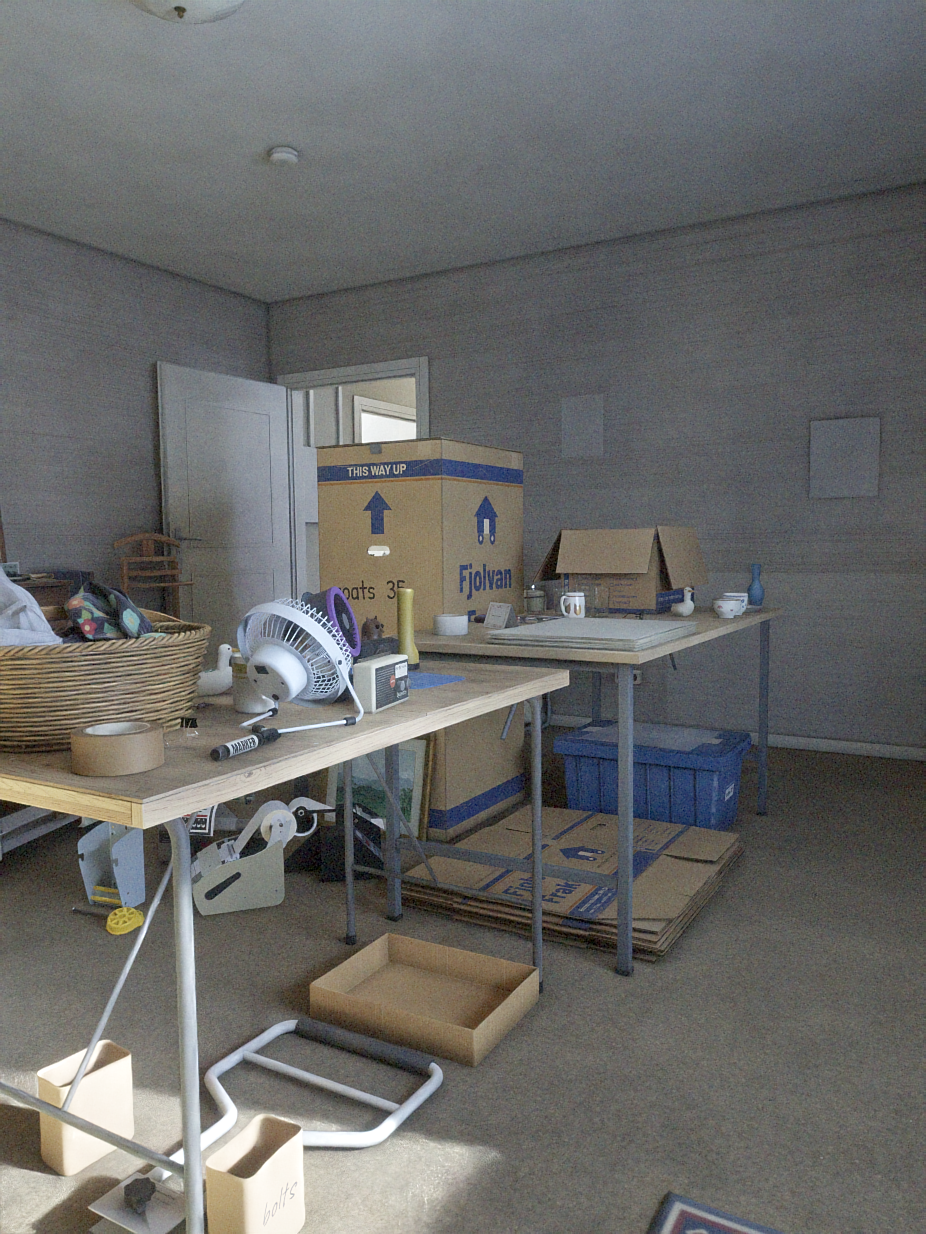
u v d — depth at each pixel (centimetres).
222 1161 131.7
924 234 403.8
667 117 338.2
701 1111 163.4
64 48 287.1
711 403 455.4
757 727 456.3
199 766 119.9
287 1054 183.2
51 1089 148.3
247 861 255.3
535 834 204.0
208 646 534.8
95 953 229.8
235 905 254.6
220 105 325.3
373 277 536.3
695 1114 162.6
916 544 414.7
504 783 347.6
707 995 205.2
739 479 451.5
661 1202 141.0
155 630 159.8
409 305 538.2
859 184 403.9
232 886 254.1
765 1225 136.0
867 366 419.2
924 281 405.2
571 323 488.9
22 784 115.5
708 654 465.7
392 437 875.3
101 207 421.5
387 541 314.6
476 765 328.2
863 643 428.9
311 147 360.4
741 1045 184.7
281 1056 182.5
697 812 307.0
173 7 246.0
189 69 300.5
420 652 236.7
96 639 148.4
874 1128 158.2
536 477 505.9
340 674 142.0
